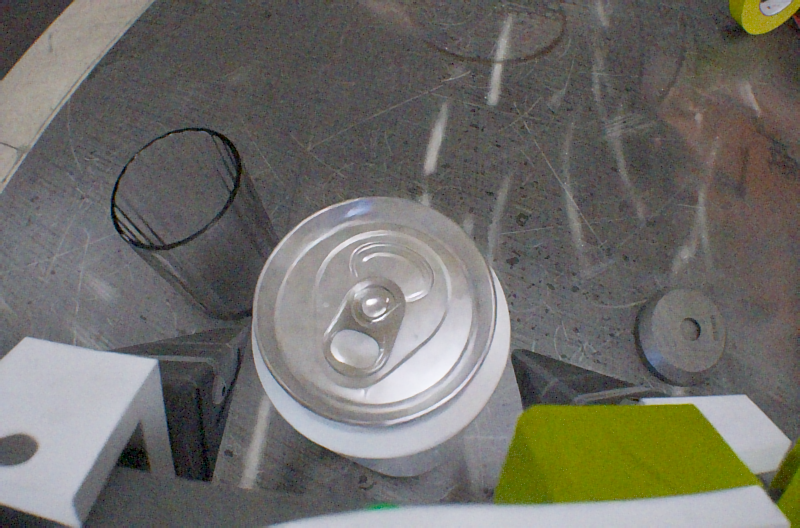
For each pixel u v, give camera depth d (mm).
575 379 105
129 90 380
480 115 349
